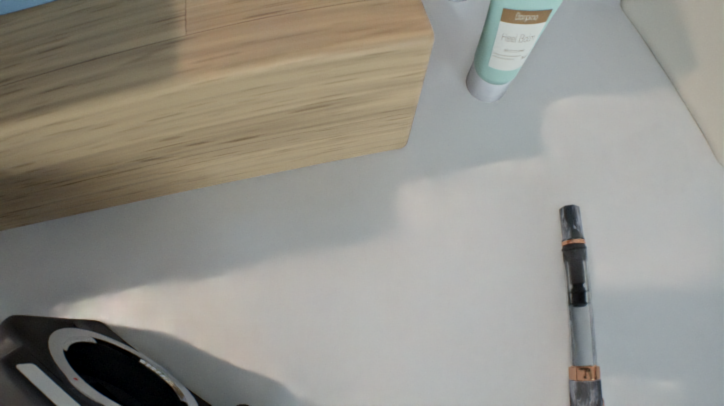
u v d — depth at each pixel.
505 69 0.193
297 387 0.177
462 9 0.246
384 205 0.204
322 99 0.151
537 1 0.158
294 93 0.143
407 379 0.178
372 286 0.192
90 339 0.150
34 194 0.166
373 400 0.175
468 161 0.212
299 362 0.180
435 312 0.188
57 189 0.167
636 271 0.193
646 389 0.174
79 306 0.186
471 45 0.236
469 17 0.244
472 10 0.246
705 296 0.188
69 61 0.127
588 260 0.195
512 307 0.188
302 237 0.199
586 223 0.201
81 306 0.186
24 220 0.190
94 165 0.156
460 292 0.191
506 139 0.216
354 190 0.207
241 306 0.188
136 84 0.123
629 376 0.176
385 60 0.136
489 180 0.209
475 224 0.201
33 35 0.131
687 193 0.207
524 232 0.200
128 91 0.123
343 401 0.175
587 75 0.231
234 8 0.133
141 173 0.173
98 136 0.137
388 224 0.201
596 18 0.247
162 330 0.184
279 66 0.128
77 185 0.168
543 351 0.181
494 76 0.199
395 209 0.204
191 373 0.178
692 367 0.176
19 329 0.120
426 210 0.204
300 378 0.178
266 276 0.193
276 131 0.167
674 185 0.208
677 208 0.204
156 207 0.203
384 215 0.203
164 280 0.191
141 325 0.184
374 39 0.129
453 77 0.229
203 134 0.155
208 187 0.207
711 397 0.171
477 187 0.208
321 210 0.204
